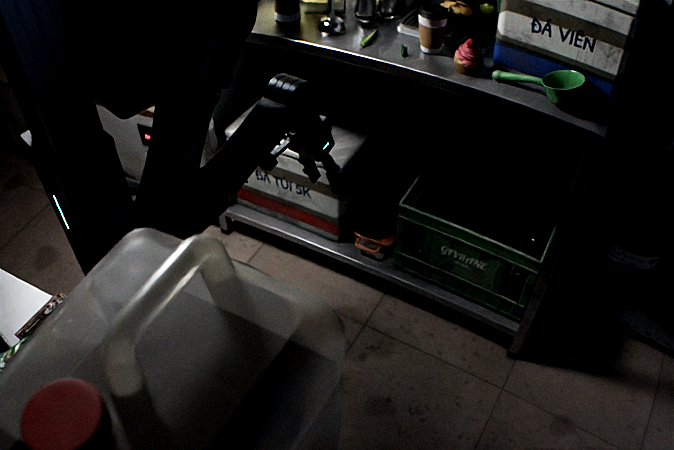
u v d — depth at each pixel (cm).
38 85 77.1
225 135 182.8
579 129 99.8
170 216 81.1
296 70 201.4
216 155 87.0
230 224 201.3
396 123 196.0
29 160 244.3
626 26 84.7
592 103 102.4
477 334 171.6
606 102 100.0
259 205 188.5
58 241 213.1
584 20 89.4
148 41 74.8
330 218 173.5
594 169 161.1
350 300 183.1
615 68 93.0
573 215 116.8
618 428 150.2
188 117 73.3
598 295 163.2
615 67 92.8
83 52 79.2
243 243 200.6
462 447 154.1
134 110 84.4
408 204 158.0
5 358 76.8
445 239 151.6
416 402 162.6
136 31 72.5
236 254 198.3
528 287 145.9
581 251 152.0
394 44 119.0
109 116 186.7
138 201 81.1
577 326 168.9
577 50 95.4
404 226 157.3
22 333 84.1
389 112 193.9
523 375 162.7
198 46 66.4
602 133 97.8
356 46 119.6
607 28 87.6
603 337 165.8
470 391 162.3
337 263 191.4
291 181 170.7
